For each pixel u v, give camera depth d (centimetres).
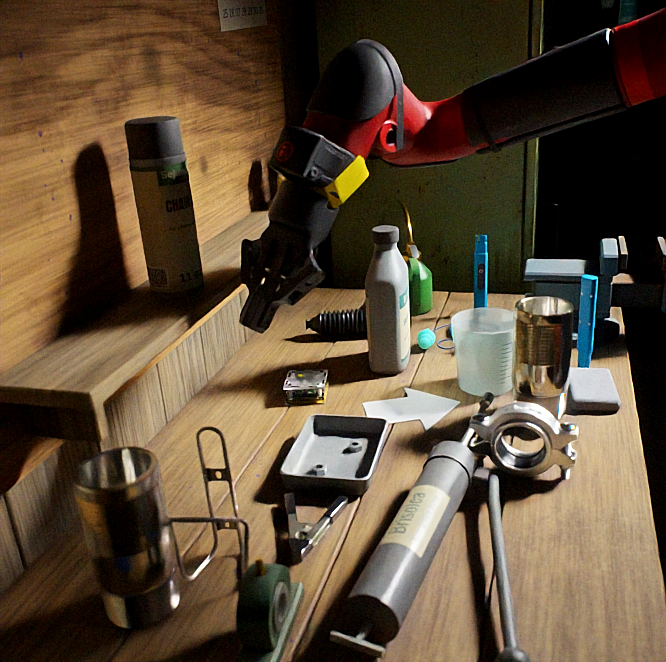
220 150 118.9
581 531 80.9
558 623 69.1
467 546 79.9
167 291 91.5
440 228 158.5
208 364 121.9
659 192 300.7
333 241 166.1
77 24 83.1
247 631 64.6
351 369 121.8
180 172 87.3
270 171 139.4
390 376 118.5
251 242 92.8
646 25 81.9
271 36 136.6
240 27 123.5
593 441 97.3
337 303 150.7
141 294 94.0
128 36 92.7
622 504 84.8
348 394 113.7
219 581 77.2
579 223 267.2
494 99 90.6
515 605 71.5
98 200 88.5
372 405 109.8
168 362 109.3
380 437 100.4
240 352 131.1
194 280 92.2
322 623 71.0
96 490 65.6
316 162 84.5
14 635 72.2
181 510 89.1
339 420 102.0
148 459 70.8
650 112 259.3
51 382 71.6
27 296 77.6
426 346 125.2
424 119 94.6
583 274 122.5
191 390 116.7
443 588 74.3
